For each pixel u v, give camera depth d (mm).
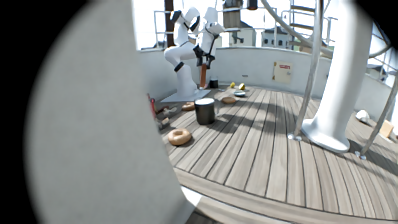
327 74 827
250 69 1150
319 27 186
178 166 337
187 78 801
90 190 75
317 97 1015
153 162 153
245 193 267
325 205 218
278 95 940
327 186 257
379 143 400
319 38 207
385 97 568
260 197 257
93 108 68
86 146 69
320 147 388
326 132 393
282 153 369
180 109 689
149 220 158
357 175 266
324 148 382
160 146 160
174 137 407
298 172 305
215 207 243
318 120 420
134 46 81
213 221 219
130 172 120
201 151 386
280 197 252
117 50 68
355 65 212
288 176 297
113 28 53
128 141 111
